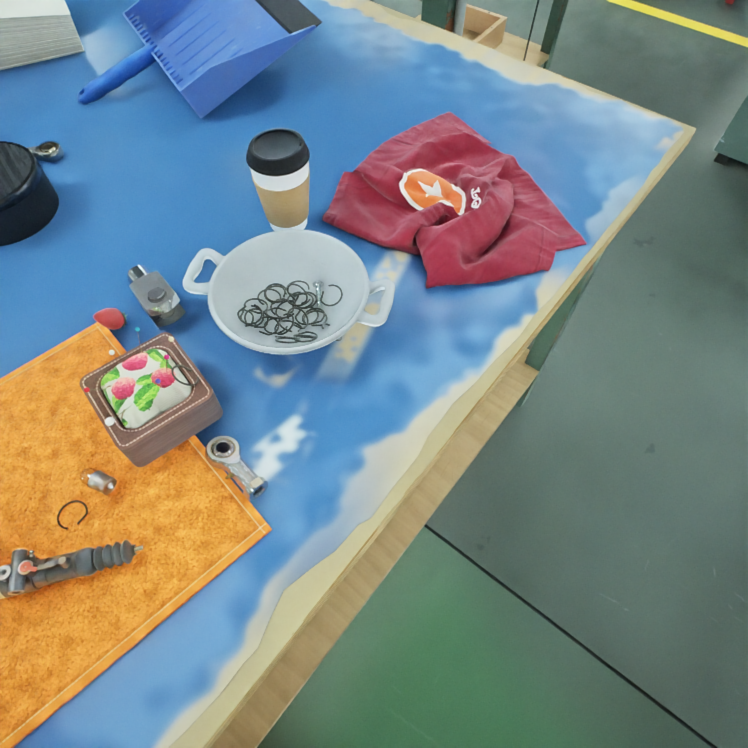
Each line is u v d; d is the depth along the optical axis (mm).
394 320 562
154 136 725
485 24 1950
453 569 1161
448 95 779
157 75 803
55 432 487
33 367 524
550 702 1032
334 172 687
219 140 721
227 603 415
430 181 643
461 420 501
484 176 649
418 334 552
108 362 480
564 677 1054
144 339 547
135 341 546
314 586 423
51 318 561
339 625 939
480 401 517
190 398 461
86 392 434
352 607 954
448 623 1104
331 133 730
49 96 773
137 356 465
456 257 569
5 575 391
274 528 446
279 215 591
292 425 496
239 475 451
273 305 561
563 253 614
